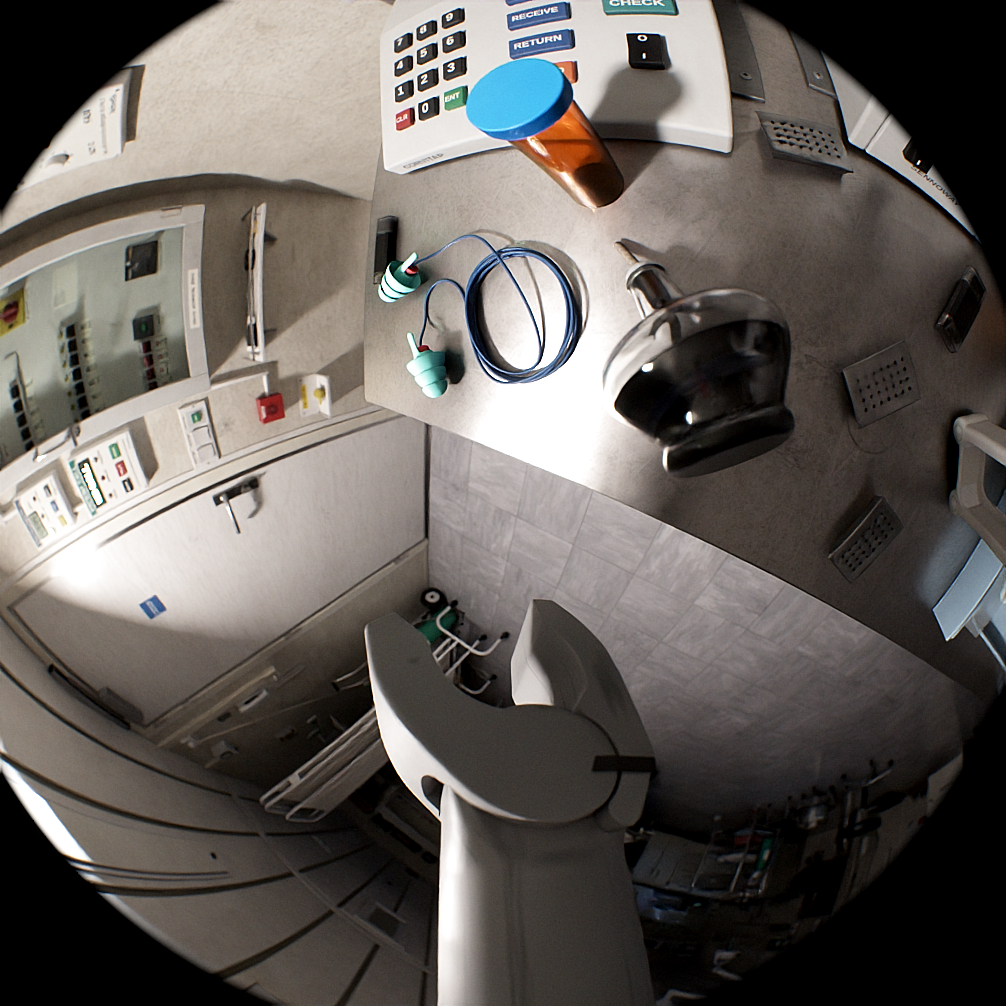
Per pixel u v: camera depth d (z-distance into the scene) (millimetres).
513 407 214
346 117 258
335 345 982
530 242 154
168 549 684
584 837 51
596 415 181
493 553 1692
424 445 1637
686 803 1582
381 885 1033
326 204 656
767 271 86
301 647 1383
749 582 895
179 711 739
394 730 88
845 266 53
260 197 483
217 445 760
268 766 1342
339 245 785
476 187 151
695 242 103
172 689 721
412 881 1444
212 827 460
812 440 104
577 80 60
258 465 914
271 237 565
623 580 1259
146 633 622
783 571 134
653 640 1267
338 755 1141
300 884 512
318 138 309
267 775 1346
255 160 312
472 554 1805
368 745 1370
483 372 217
